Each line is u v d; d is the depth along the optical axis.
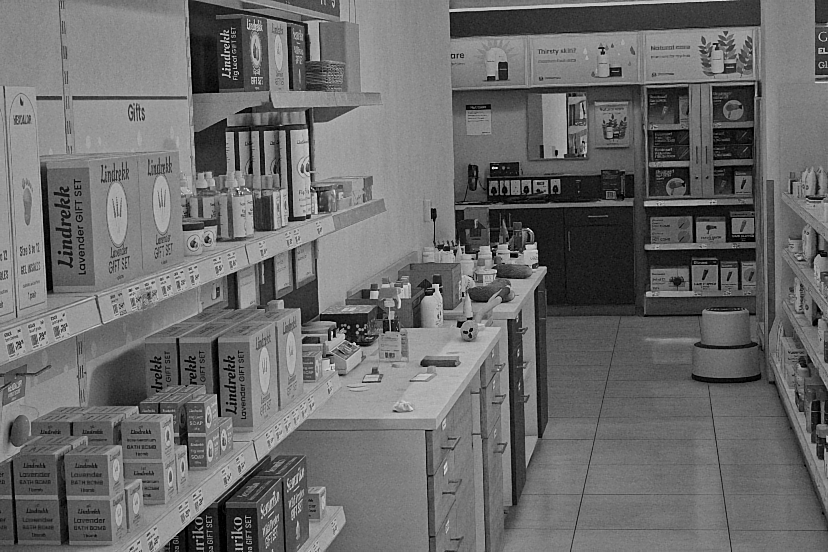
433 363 5.179
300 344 3.986
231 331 3.615
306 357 4.148
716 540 6.505
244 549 3.564
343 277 6.708
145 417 2.938
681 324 12.716
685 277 13.166
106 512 2.637
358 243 7.044
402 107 8.275
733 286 13.100
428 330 6.028
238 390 3.532
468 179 13.554
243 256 3.372
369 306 6.047
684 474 7.660
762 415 9.007
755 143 11.381
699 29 13.413
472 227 9.037
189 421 3.172
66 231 2.571
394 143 8.015
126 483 2.750
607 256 13.267
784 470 7.675
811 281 8.055
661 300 13.198
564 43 13.590
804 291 8.910
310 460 4.400
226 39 4.383
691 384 10.050
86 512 2.642
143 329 3.892
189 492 2.987
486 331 5.952
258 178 4.058
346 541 4.408
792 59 9.760
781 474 7.596
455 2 13.920
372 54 7.458
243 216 3.493
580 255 13.298
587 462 7.980
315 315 6.086
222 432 3.288
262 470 3.868
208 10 4.734
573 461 8.013
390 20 7.961
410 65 8.557
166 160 2.955
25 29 3.209
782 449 8.130
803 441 7.450
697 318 13.030
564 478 7.658
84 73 3.530
